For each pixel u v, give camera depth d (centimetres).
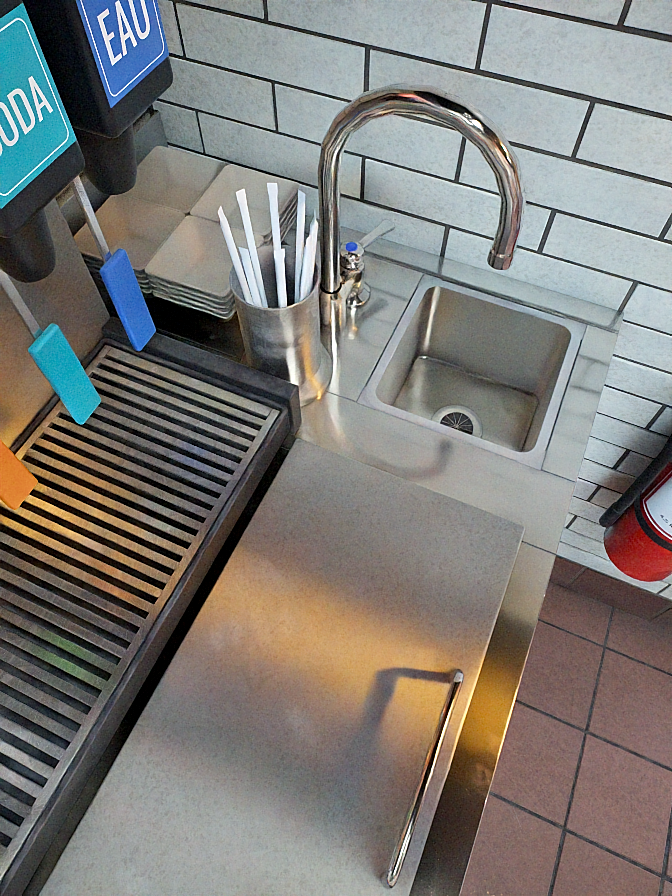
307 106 75.5
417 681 55.3
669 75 57.4
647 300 77.5
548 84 62.3
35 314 58.8
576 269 78.3
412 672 55.7
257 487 66.6
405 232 84.9
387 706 54.2
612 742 136.0
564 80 61.4
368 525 62.9
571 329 78.2
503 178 51.3
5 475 46.5
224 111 81.2
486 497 66.1
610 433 100.4
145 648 52.0
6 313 55.5
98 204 80.2
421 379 92.4
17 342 58.0
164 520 61.6
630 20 55.2
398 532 62.5
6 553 56.4
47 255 36.2
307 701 54.4
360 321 78.6
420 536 62.3
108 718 49.6
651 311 78.6
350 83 70.8
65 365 48.4
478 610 58.5
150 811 50.1
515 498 66.0
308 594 59.2
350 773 51.6
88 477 60.4
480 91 65.6
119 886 47.6
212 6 70.3
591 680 142.2
